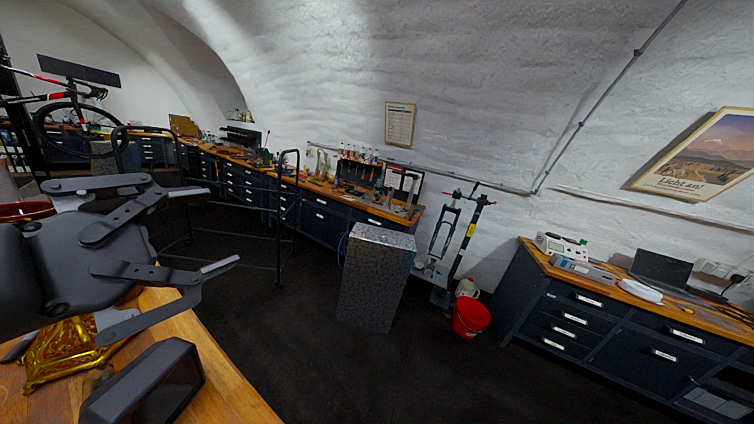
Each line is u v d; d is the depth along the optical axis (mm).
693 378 862
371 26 1341
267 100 2678
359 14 1310
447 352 1280
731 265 1074
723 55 713
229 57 2363
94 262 110
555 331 1165
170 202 172
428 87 1511
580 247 1292
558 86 1098
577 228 1505
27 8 2392
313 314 1405
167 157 4453
